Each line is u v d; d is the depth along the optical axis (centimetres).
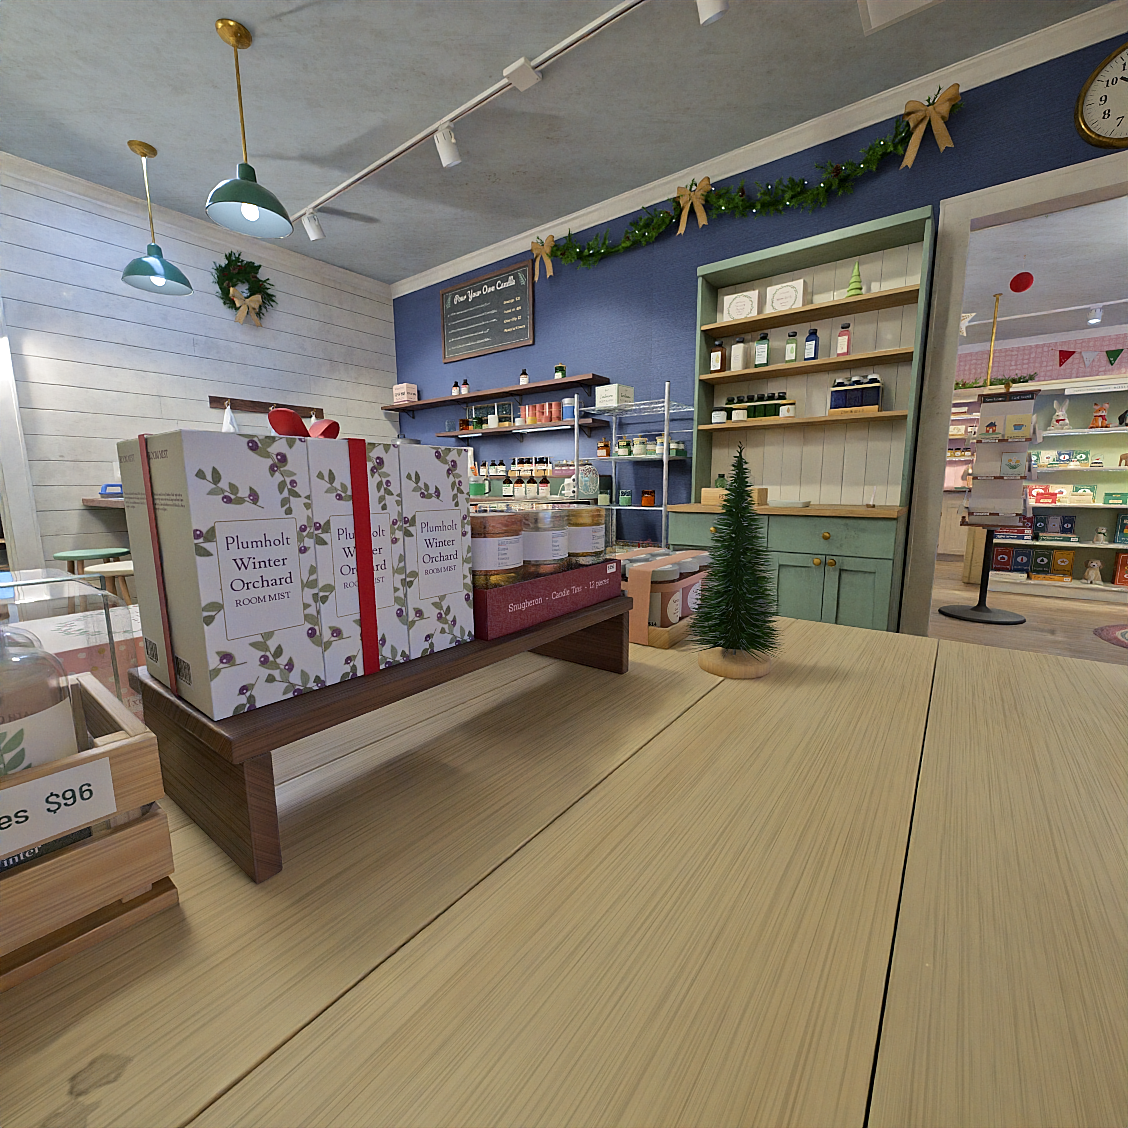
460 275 405.6
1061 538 448.6
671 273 304.0
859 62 213.5
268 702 29.3
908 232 222.5
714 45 204.8
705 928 24.5
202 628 26.6
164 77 219.5
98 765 23.2
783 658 62.3
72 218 294.3
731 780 36.7
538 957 23.1
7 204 274.4
